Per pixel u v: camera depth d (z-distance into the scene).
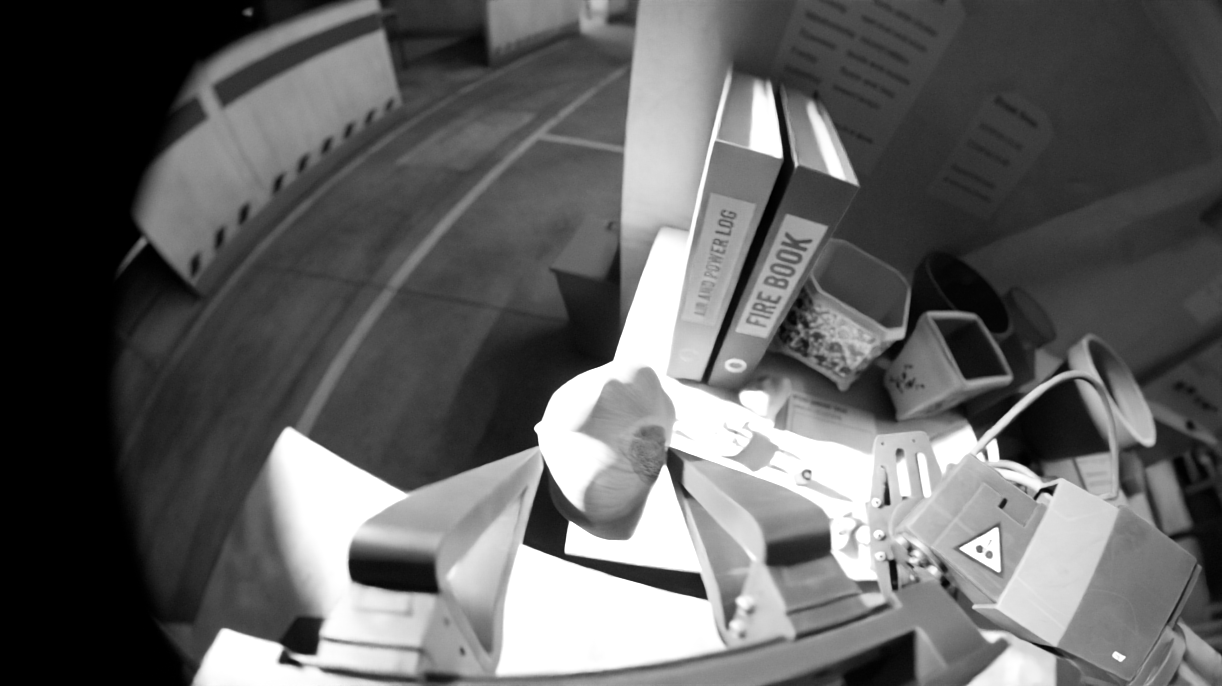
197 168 0.651
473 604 0.072
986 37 0.308
